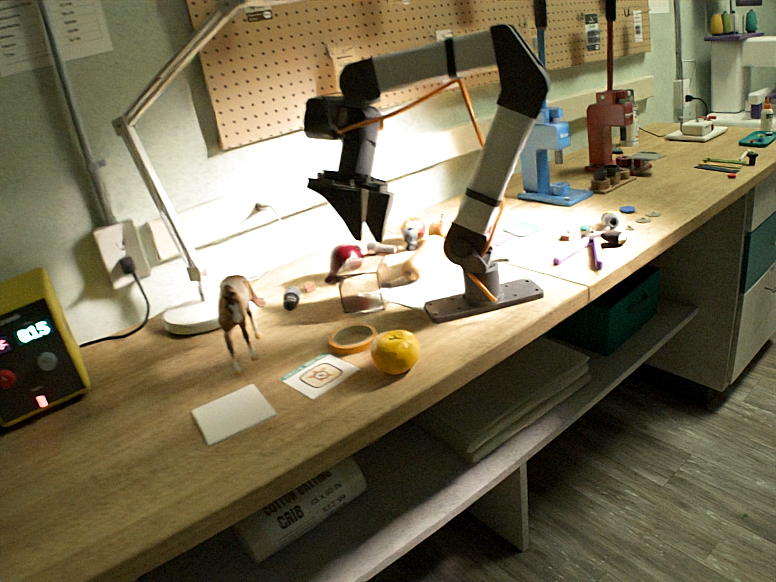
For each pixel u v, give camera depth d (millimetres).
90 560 518
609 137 1508
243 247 1212
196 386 822
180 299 1119
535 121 1284
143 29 968
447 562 1391
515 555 1367
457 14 1357
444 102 1442
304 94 1171
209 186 1131
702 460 1510
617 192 1321
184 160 1085
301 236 1292
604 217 1098
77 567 510
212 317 1000
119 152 1005
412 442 1314
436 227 1161
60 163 946
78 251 1005
